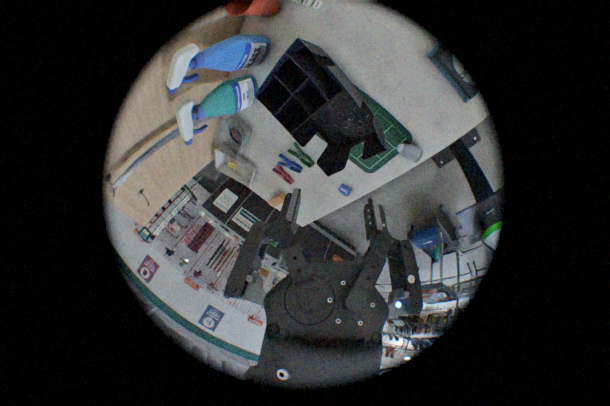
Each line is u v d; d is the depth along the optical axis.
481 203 0.333
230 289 0.079
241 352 2.168
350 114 0.344
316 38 0.247
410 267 0.091
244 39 0.213
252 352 2.291
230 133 0.545
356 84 0.293
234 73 0.378
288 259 0.093
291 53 0.220
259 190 0.796
